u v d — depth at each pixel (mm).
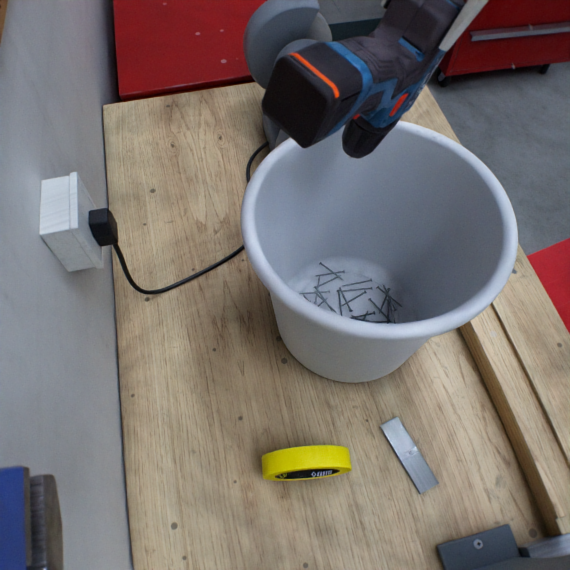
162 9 1162
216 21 1132
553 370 703
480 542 576
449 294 616
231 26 1121
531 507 609
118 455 640
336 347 542
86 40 982
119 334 738
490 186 527
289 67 278
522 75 2370
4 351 388
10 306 415
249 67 889
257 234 510
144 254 813
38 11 662
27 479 243
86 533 472
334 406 679
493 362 667
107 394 646
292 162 577
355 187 660
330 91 272
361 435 659
